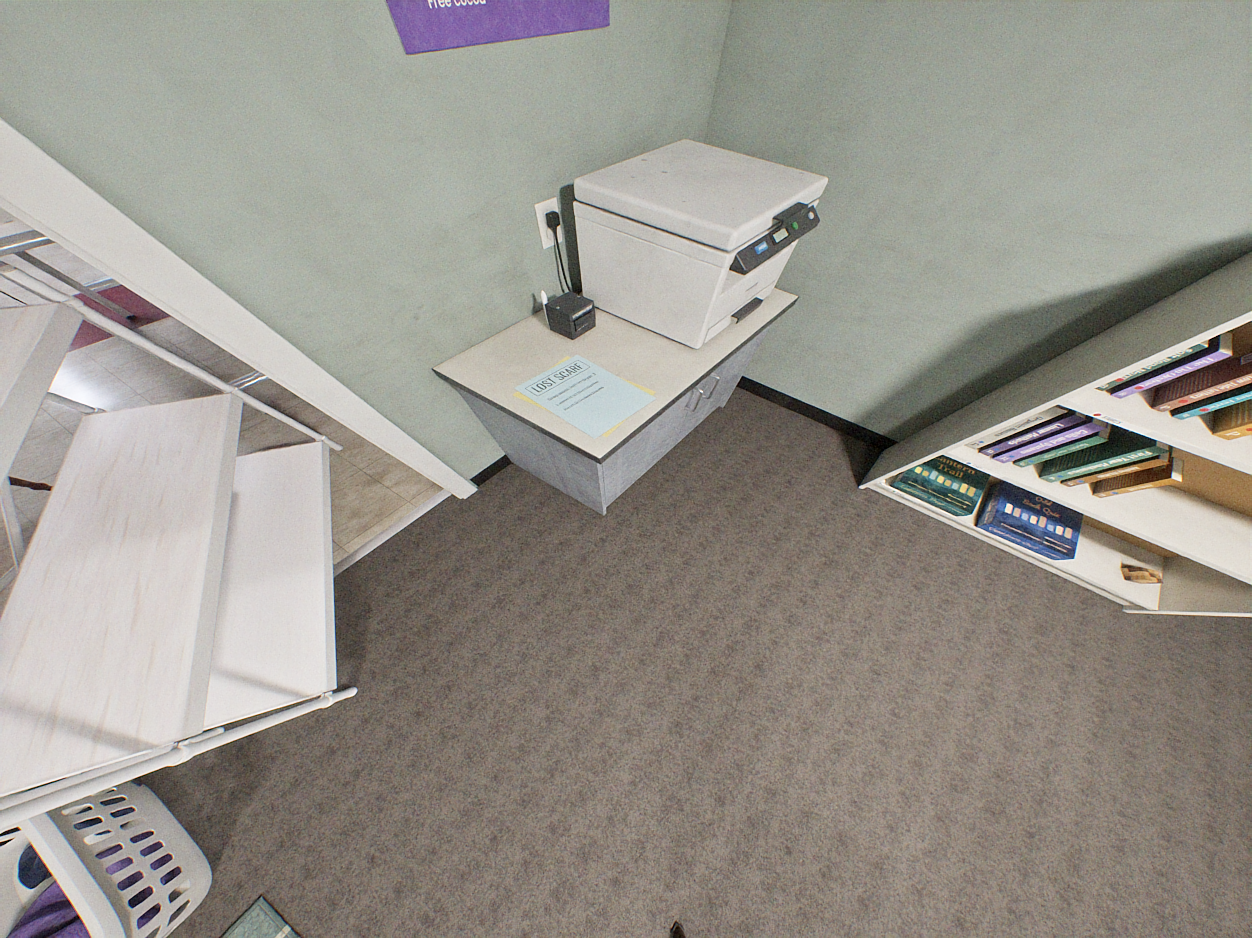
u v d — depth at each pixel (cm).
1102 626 133.8
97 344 184.3
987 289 100.5
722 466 163.2
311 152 50.4
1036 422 102.6
